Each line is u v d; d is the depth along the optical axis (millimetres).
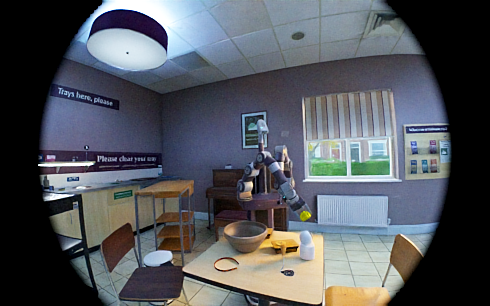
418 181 2503
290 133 3271
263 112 3448
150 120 4080
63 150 2363
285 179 1137
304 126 3317
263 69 3365
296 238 1235
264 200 1397
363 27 2093
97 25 1447
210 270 884
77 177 2556
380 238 2541
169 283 1158
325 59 2982
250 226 1252
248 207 1389
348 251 2288
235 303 1496
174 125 4254
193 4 1772
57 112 2287
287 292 704
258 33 2324
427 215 2414
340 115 2998
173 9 1814
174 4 1743
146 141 3963
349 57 2876
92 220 2270
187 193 2458
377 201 2663
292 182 1488
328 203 2930
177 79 3653
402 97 2609
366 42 2417
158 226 3459
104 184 2755
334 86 3008
